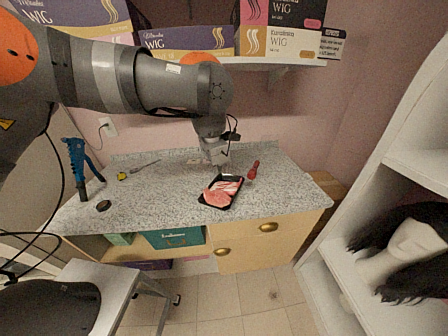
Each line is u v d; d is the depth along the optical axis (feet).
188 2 1.507
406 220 1.263
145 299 2.834
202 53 0.908
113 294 1.376
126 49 0.663
